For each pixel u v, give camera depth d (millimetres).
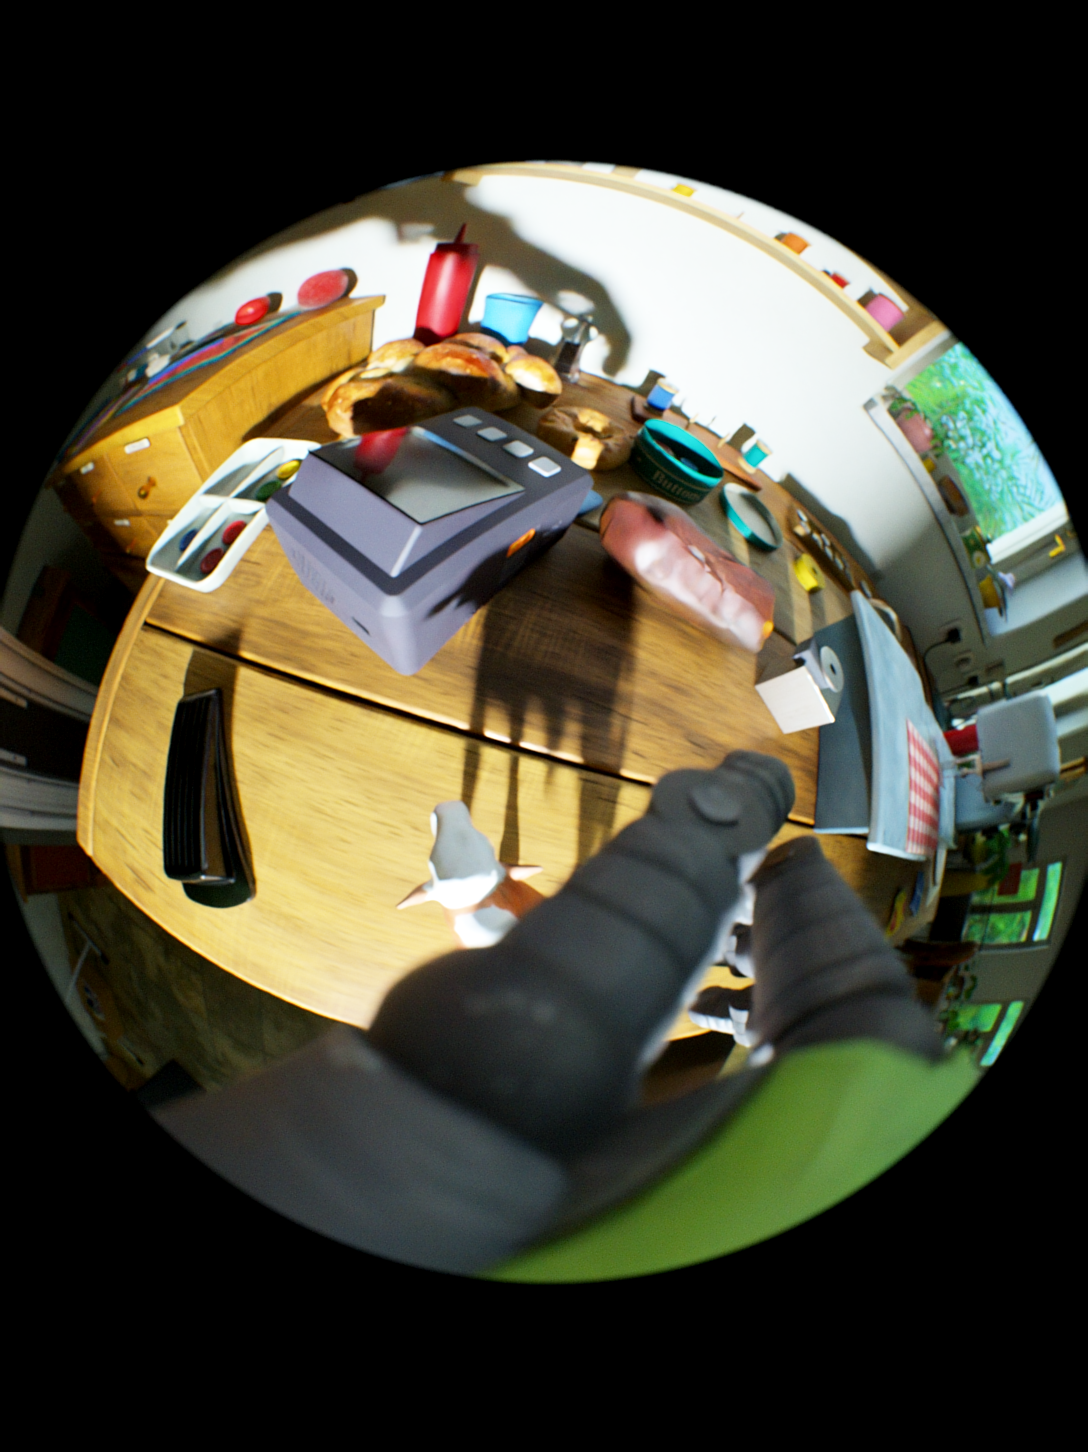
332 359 212
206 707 121
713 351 231
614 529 183
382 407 153
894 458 225
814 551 351
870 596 407
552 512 149
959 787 301
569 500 154
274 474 158
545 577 205
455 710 173
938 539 283
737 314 157
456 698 174
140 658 111
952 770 313
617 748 195
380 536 97
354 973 127
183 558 118
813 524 362
